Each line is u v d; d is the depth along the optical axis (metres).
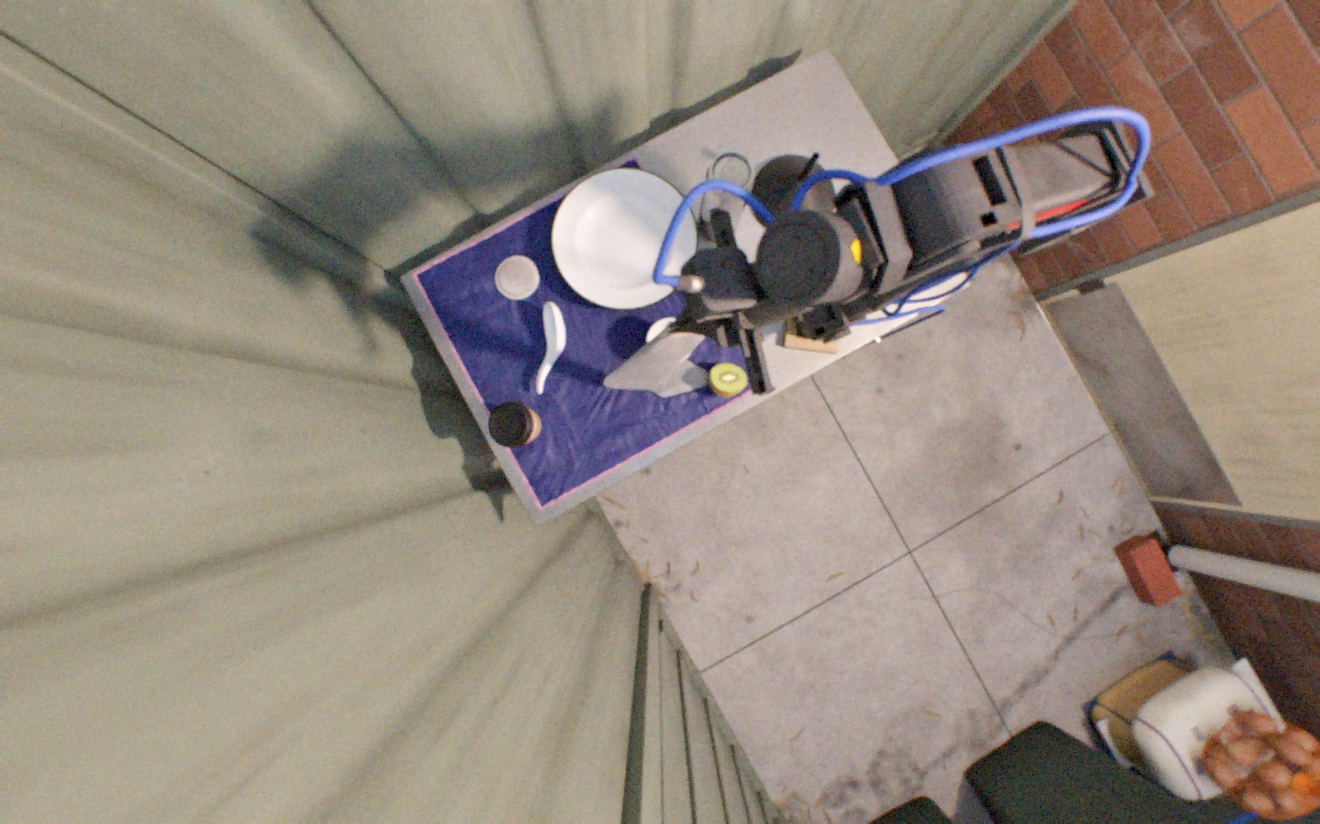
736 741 1.720
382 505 0.594
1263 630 1.661
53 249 0.340
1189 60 1.114
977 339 1.867
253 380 0.460
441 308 0.824
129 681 0.252
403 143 0.653
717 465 1.847
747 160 0.660
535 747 0.624
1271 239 1.140
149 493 0.321
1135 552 1.765
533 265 0.824
